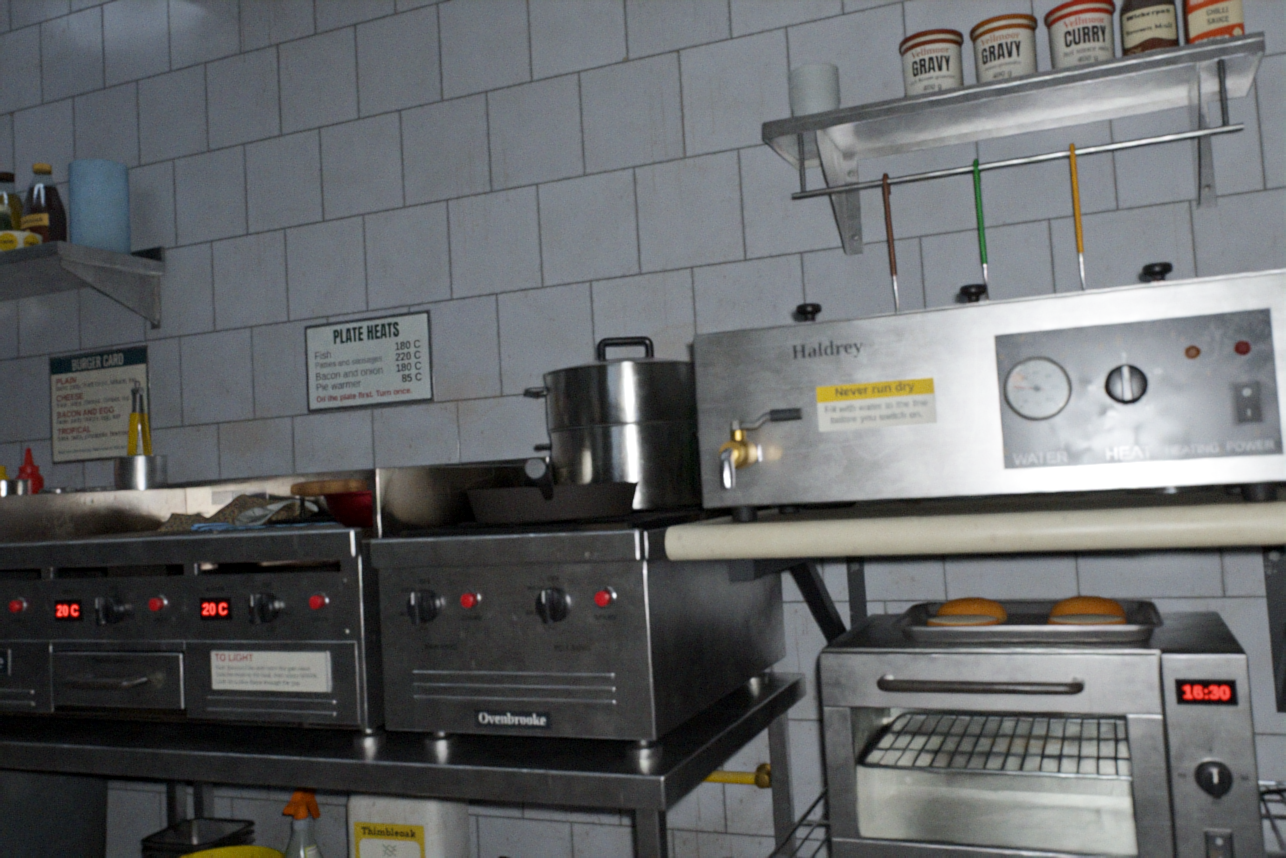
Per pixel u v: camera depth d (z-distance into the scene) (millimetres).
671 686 1377
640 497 1678
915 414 1205
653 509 1684
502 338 2159
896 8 1883
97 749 1632
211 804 2340
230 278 2427
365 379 2274
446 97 2226
